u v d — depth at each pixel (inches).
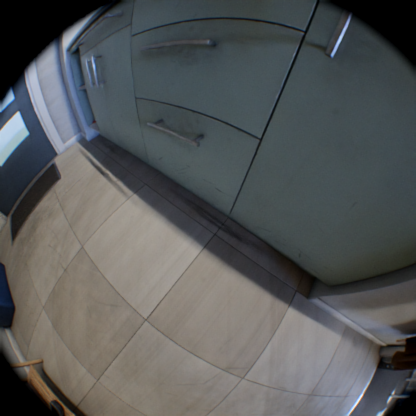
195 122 11.91
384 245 8.41
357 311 15.47
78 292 16.02
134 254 21.07
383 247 8.59
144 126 16.00
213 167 15.62
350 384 12.89
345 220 10.25
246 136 10.54
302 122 7.21
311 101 5.76
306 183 10.54
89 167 26.74
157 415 9.03
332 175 8.56
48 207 20.08
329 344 18.60
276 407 12.06
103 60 7.00
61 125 21.14
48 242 17.35
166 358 15.21
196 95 9.38
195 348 16.73
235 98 8.26
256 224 18.98
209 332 18.16
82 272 17.64
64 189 22.92
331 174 8.57
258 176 13.09
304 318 20.75
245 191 15.66
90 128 28.63
